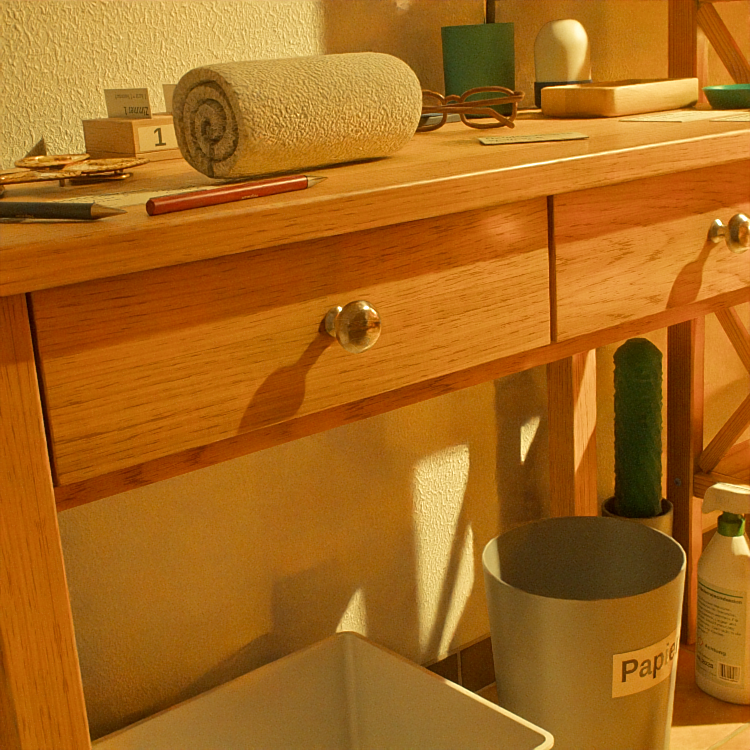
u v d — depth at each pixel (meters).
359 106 0.850
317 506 1.370
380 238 0.788
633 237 0.951
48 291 0.648
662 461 1.774
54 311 0.652
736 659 1.506
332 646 1.329
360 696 1.346
